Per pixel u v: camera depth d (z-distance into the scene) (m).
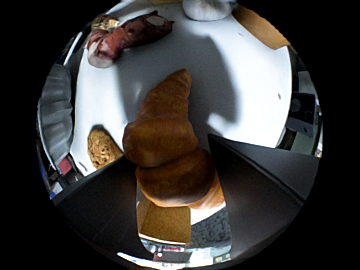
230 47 0.052
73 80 0.068
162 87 0.052
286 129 0.704
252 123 0.075
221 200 0.052
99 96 0.079
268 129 0.074
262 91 0.062
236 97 0.070
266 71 0.052
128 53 0.062
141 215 0.080
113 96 0.079
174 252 0.570
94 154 0.087
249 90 0.065
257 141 0.081
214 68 0.064
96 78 0.071
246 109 0.072
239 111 0.074
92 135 0.084
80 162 0.138
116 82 0.073
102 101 0.081
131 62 0.066
